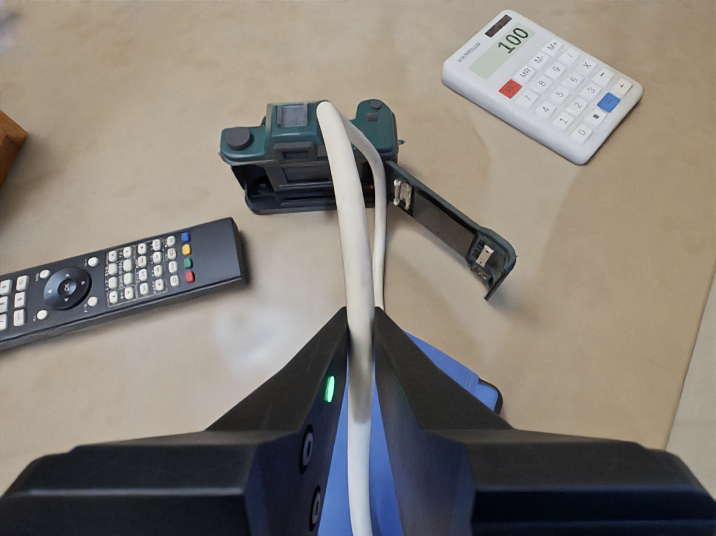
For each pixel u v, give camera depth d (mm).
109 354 275
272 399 77
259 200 311
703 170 320
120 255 282
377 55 385
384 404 103
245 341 275
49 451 251
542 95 337
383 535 182
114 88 377
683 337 267
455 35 392
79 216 321
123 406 260
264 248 304
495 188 319
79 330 282
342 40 395
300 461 70
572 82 339
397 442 90
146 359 272
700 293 279
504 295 283
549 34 364
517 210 310
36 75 388
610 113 330
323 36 398
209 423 255
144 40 403
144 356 273
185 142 348
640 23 391
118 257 281
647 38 382
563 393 255
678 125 339
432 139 341
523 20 371
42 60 396
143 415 258
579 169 324
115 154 345
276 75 378
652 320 272
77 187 332
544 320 275
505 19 370
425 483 68
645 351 264
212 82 377
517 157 331
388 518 184
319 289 289
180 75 382
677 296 279
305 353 95
